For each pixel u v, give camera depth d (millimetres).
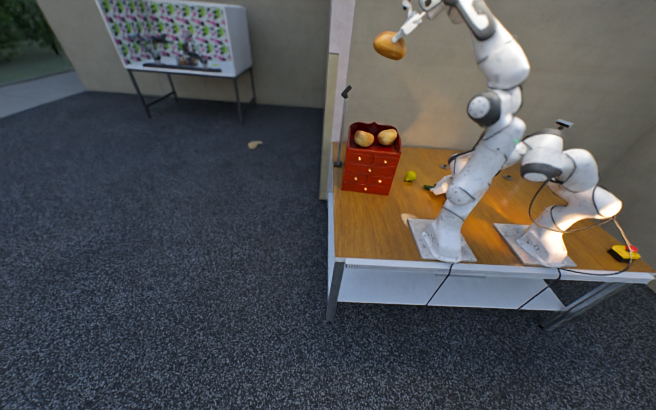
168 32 3953
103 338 1394
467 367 1416
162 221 2156
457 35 1599
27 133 3246
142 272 1745
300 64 4463
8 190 2327
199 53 3356
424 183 1600
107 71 4561
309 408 1216
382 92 1840
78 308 1515
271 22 4050
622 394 1366
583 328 1658
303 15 3985
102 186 2481
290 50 4316
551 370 1436
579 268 1114
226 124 3989
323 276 1831
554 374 1421
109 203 2289
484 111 761
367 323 1575
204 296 1637
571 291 1891
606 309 1788
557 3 1488
